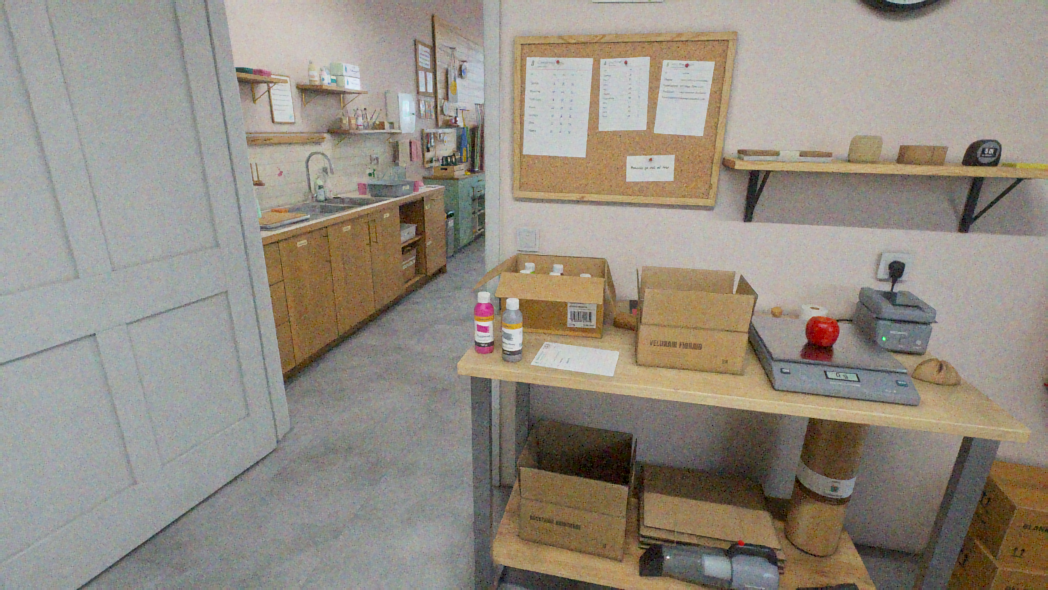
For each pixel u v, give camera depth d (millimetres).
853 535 1843
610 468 1711
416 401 2768
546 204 1721
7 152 1334
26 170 1375
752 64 1461
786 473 1827
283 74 3487
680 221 1640
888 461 1730
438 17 5860
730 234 1618
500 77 1627
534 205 1731
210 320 1955
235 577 1674
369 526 1897
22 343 1403
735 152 1541
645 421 1889
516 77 1593
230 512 1954
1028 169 1209
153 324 1750
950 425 1045
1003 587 1480
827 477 1455
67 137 1442
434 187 4835
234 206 1976
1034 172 1208
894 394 1101
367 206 3627
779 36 1425
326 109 3994
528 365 1267
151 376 1766
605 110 1569
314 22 3763
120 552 1726
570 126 1606
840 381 1139
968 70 1353
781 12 1407
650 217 1657
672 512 1622
